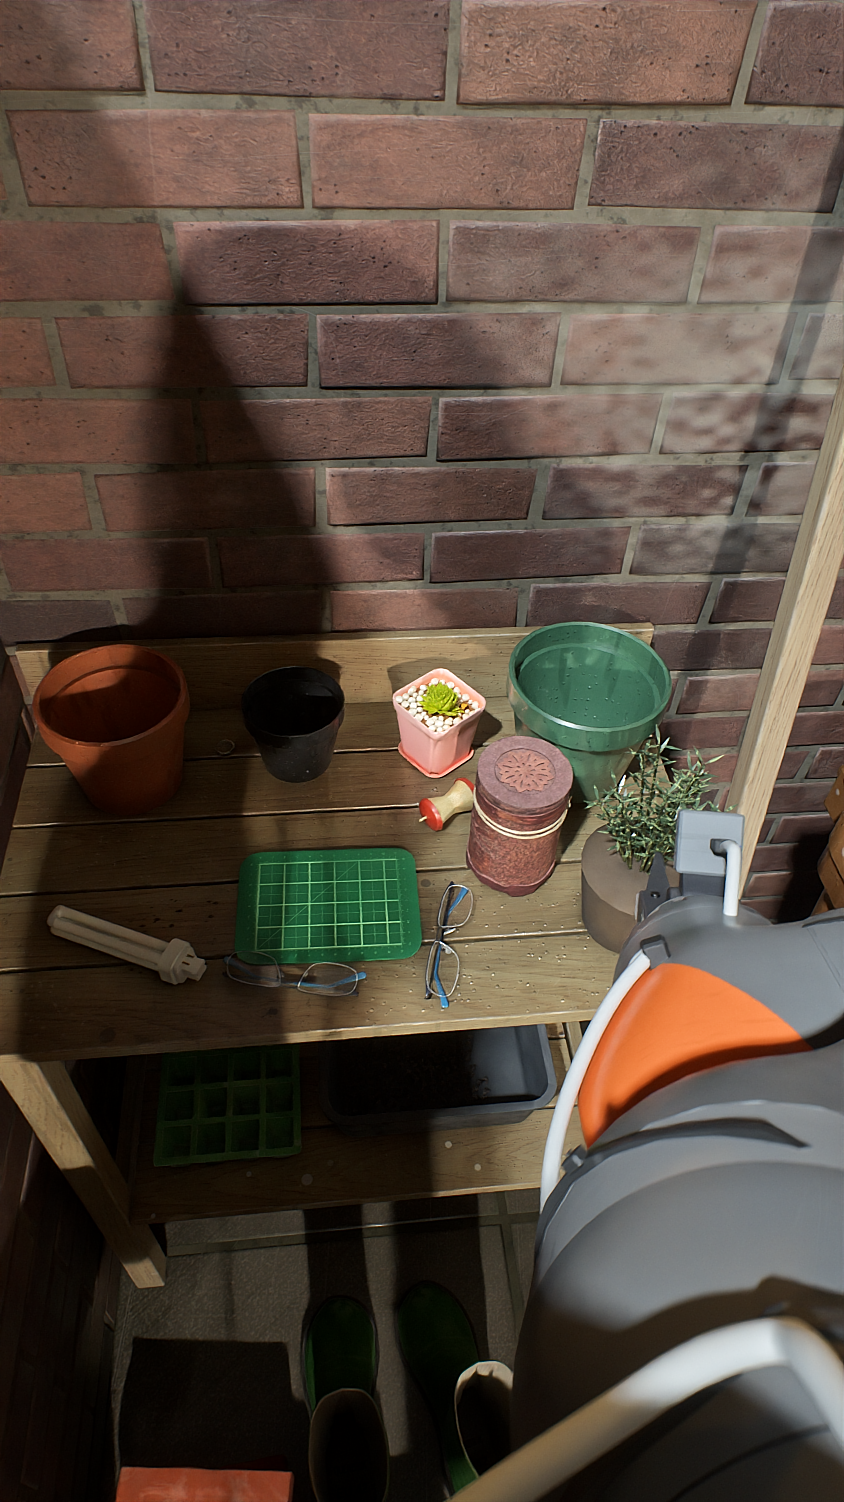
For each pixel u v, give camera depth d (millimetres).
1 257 772
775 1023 374
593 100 733
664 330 873
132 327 823
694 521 1035
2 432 878
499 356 874
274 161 742
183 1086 1300
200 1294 1441
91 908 937
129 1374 1369
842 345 902
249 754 1086
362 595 1060
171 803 1032
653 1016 397
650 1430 176
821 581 834
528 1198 1556
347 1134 1302
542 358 879
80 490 930
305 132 732
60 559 984
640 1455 180
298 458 930
